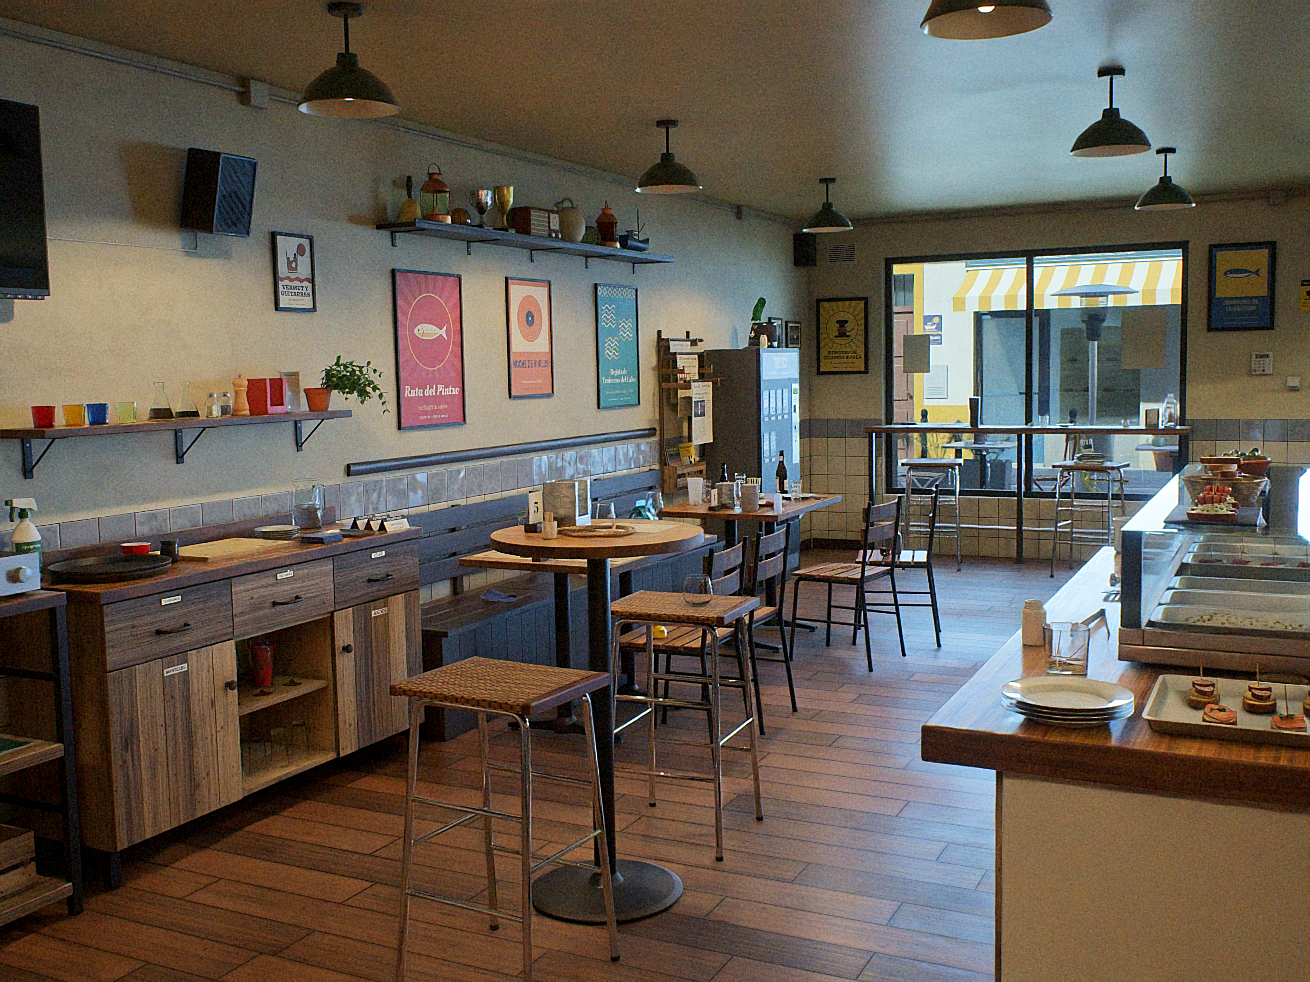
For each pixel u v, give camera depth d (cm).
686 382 781.9
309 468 516.5
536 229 635.2
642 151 662.5
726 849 404.7
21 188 385.5
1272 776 179.8
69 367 415.0
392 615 492.3
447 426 599.2
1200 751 185.6
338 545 462.0
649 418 784.5
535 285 663.2
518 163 647.8
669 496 811.9
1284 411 885.0
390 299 559.7
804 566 955.9
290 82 487.3
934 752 201.3
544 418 675.8
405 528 501.9
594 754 322.4
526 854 298.2
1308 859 181.4
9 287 382.7
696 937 343.3
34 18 392.9
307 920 358.7
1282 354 882.4
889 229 996.3
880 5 397.3
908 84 512.9
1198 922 188.8
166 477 451.5
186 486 459.7
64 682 359.4
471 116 560.7
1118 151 511.8
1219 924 187.5
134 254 436.9
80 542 420.3
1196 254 900.8
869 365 1013.2
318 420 520.6
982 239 965.5
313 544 461.2
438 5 387.6
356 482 542.4
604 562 362.7
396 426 565.5
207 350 467.0
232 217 452.9
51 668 384.9
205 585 407.7
